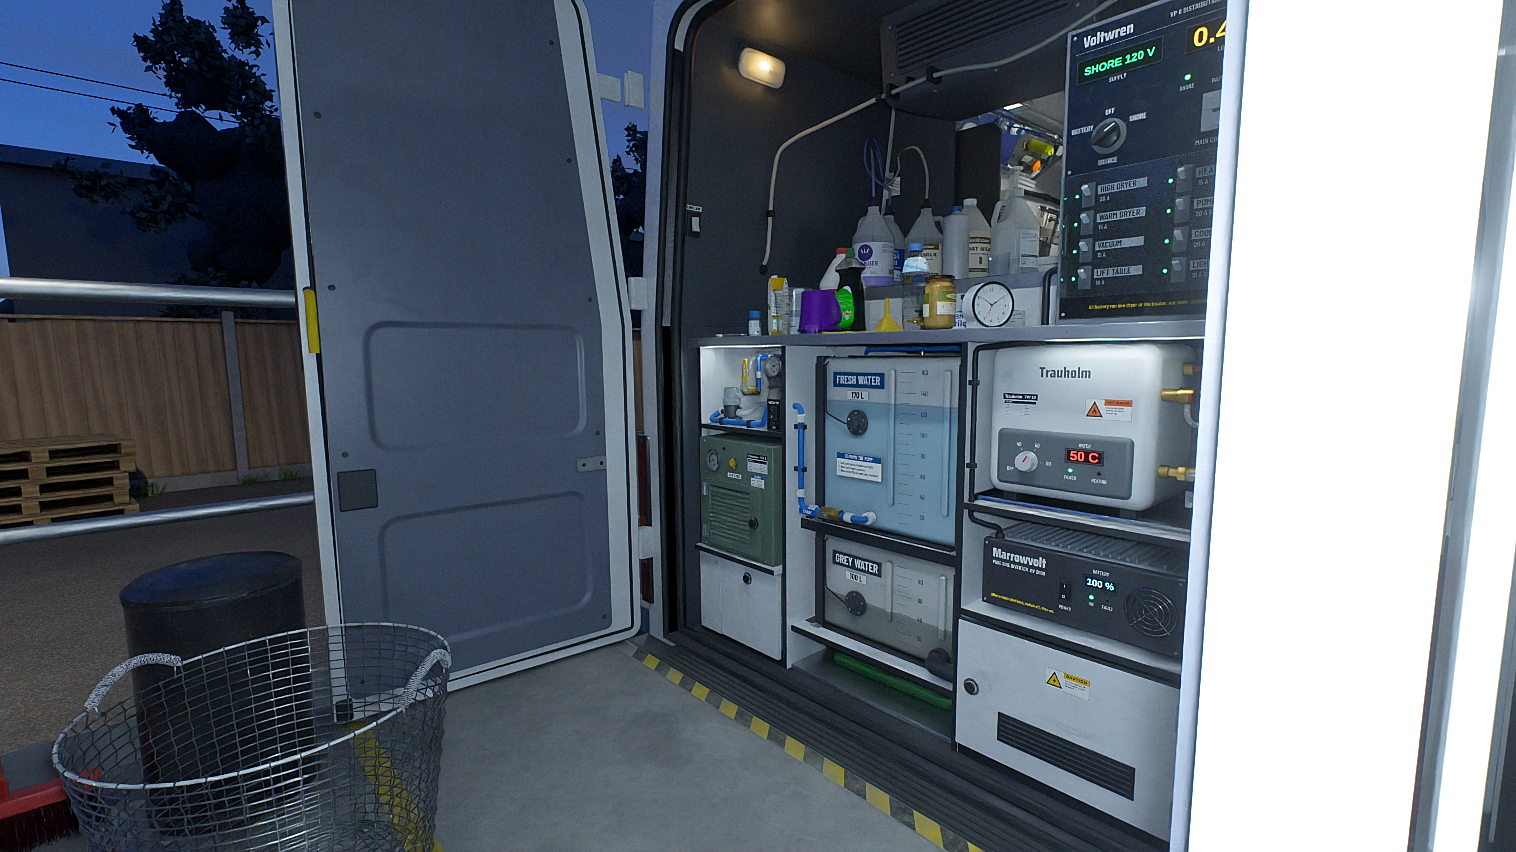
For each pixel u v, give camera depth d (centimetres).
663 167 194.9
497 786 141.6
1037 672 134.7
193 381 739.8
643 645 216.5
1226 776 23.1
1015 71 179.8
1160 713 118.3
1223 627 22.8
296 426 807.8
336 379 155.7
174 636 123.2
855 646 178.1
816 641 201.1
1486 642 17.0
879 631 176.7
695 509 221.4
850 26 202.9
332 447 156.3
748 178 217.8
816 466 187.4
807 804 135.2
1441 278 18.5
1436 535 19.0
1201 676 23.4
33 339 656.3
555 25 180.0
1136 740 121.7
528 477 186.0
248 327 769.0
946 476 156.7
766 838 125.9
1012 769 142.8
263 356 781.0
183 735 125.4
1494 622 16.9
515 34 173.8
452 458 173.1
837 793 138.6
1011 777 143.1
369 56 154.3
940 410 157.4
